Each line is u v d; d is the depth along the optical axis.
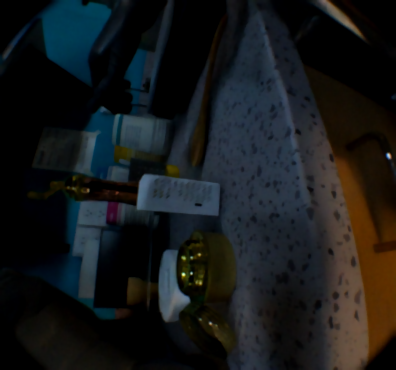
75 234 0.630
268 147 0.164
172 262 0.276
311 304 0.109
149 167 0.505
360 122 0.239
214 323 0.159
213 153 0.273
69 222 0.637
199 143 0.318
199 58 0.400
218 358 0.060
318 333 0.101
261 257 0.156
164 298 0.285
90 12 0.992
